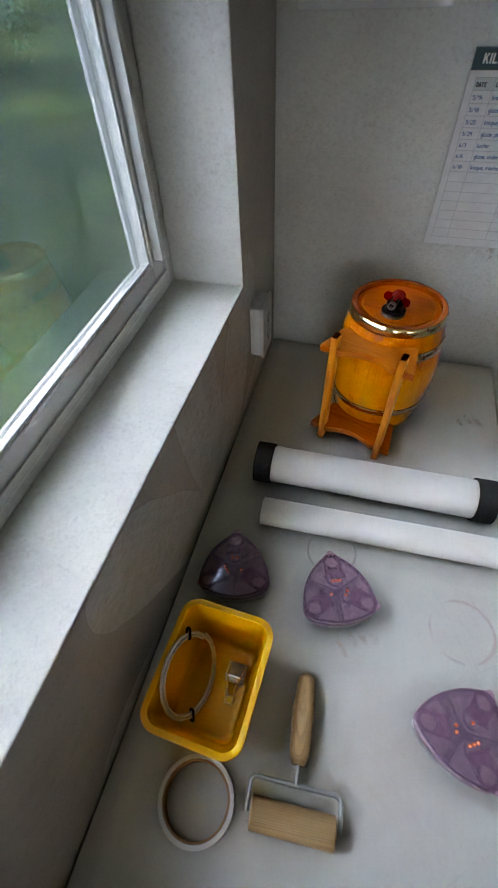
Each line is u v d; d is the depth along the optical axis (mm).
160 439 545
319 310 1018
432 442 873
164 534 601
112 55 512
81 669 441
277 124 764
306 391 981
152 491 534
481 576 698
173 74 554
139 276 674
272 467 782
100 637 469
